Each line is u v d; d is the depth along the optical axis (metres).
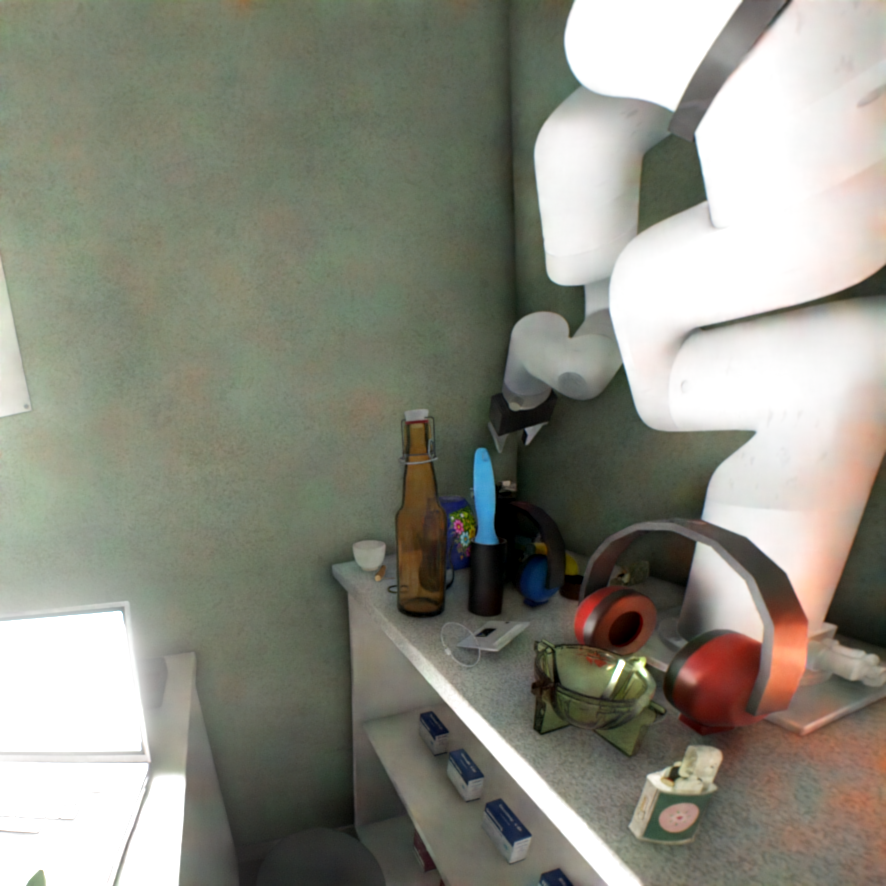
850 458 0.221
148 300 0.626
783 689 0.209
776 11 0.142
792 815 0.187
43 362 0.637
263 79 0.536
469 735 0.770
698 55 0.167
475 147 0.590
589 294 0.444
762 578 0.211
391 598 0.590
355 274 0.642
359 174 0.592
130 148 0.551
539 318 0.475
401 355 0.691
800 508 0.243
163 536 0.749
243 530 0.761
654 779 0.188
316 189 0.594
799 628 0.201
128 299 0.622
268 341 0.665
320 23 0.517
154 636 0.807
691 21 0.160
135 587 0.773
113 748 0.503
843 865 0.160
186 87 0.531
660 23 0.168
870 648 0.295
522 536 0.784
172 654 0.822
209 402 0.687
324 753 0.943
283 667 0.856
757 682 0.213
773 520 0.257
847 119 0.154
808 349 0.221
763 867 0.168
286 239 0.615
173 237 0.599
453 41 0.537
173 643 0.815
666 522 0.271
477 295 0.668
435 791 0.658
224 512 0.747
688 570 0.464
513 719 0.310
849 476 0.225
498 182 0.610
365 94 0.554
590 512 0.610
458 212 0.621
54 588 0.757
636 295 0.275
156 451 0.703
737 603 0.286
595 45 0.195
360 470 0.748
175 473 0.718
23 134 0.528
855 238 0.177
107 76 0.515
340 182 0.594
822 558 0.245
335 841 0.810
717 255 0.222
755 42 0.154
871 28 0.136
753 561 0.218
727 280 0.224
